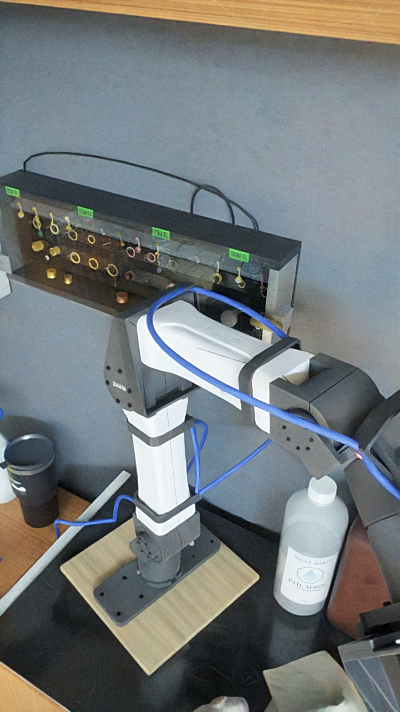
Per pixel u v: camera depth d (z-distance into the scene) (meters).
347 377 0.470
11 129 0.824
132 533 0.941
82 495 1.243
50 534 1.130
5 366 1.142
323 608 0.857
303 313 0.731
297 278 0.710
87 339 0.972
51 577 0.884
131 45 0.667
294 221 0.674
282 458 0.880
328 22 0.339
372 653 0.395
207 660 0.791
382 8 0.322
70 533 0.956
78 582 0.867
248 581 0.878
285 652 0.803
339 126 0.596
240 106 0.638
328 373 0.476
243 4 0.358
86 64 0.709
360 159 0.602
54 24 0.704
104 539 0.930
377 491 0.437
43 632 0.814
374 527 0.437
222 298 0.597
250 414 0.501
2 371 1.156
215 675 0.775
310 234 0.672
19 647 0.796
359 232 0.642
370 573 0.735
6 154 0.853
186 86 0.658
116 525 0.964
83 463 1.176
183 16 0.380
